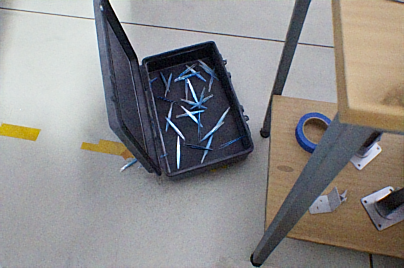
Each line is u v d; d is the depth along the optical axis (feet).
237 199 3.416
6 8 5.018
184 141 3.743
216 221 3.309
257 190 3.457
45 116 4.009
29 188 3.548
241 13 4.805
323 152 1.165
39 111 4.049
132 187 3.518
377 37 0.906
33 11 4.965
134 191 3.494
